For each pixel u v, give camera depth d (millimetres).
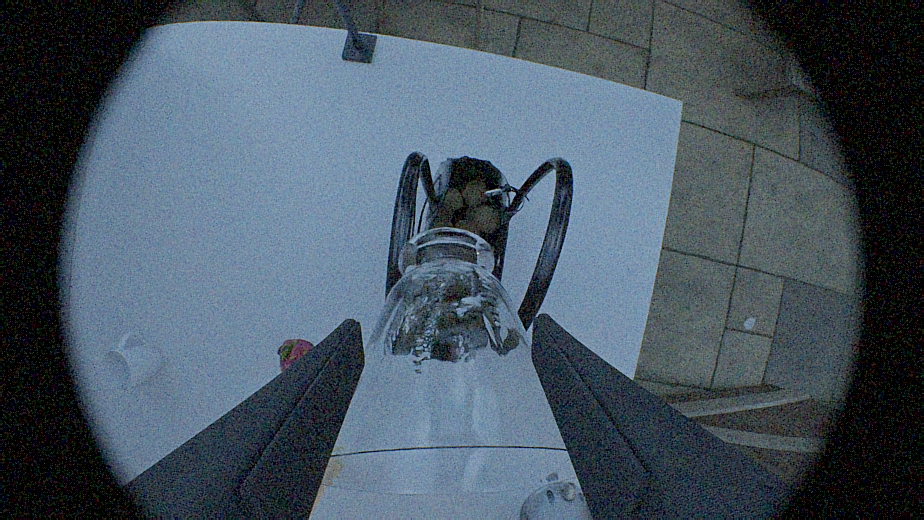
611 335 702
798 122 1481
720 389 1517
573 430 65
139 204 662
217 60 655
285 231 674
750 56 1460
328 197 674
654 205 694
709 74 1459
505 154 682
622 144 688
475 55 672
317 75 664
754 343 1513
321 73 664
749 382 1520
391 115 672
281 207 672
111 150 654
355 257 681
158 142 658
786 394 1303
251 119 663
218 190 667
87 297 664
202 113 659
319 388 65
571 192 293
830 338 1530
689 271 1490
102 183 656
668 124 689
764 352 1517
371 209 678
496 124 679
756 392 1414
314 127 668
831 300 1522
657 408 52
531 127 681
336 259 680
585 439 59
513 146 681
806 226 1502
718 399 1337
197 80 655
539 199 687
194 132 660
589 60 1440
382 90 669
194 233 668
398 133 674
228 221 670
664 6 1439
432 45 669
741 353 1513
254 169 668
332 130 670
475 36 1353
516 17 1423
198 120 659
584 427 59
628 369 706
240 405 54
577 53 1437
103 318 668
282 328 681
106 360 580
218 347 679
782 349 1521
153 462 683
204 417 683
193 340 677
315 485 59
